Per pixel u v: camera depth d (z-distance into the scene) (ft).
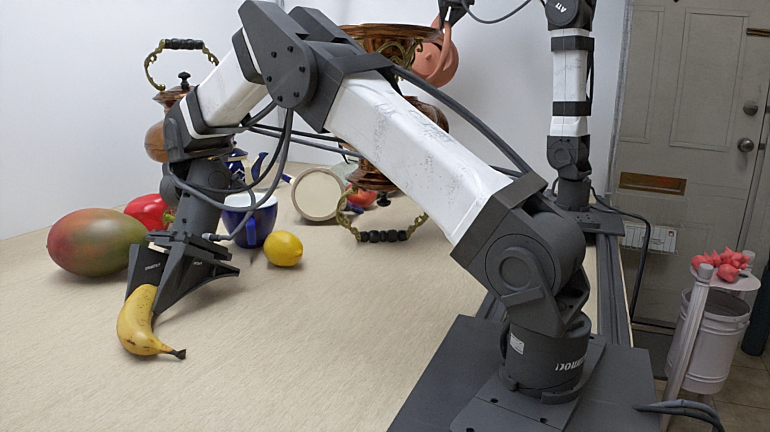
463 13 3.318
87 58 2.822
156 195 2.618
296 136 4.917
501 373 1.197
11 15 2.314
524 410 1.080
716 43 5.762
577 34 2.553
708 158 6.177
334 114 1.330
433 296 2.007
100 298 1.864
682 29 5.901
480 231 1.106
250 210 1.818
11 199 2.485
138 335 1.440
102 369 1.396
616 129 3.618
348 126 1.321
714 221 6.340
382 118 1.251
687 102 6.117
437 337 1.685
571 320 1.071
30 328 1.587
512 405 1.099
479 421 1.045
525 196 1.108
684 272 6.692
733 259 4.261
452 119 4.200
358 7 4.275
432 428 1.066
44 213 2.697
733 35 5.642
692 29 5.847
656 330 6.977
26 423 1.117
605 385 1.216
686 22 5.848
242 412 1.259
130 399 1.271
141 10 3.142
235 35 1.520
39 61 2.524
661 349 6.419
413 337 1.682
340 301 1.943
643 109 6.391
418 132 1.210
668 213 6.595
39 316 1.678
